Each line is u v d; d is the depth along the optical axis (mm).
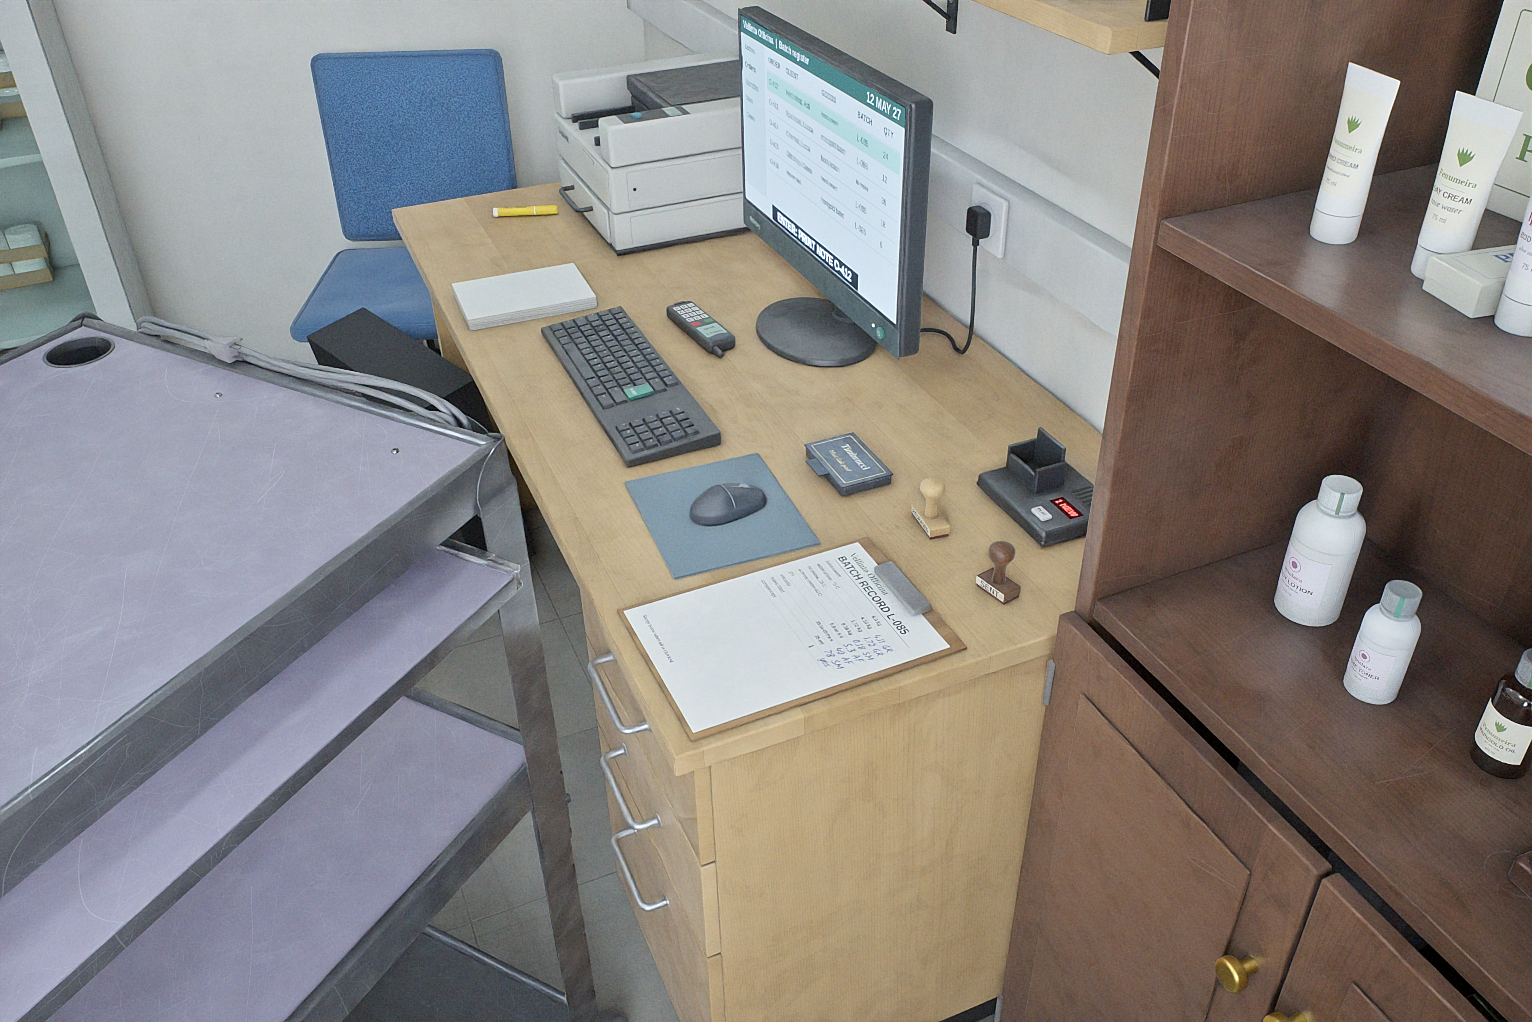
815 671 1311
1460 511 1181
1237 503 1231
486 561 1113
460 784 1291
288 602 925
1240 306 1086
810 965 1525
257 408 1169
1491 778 1020
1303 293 880
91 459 1101
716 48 2587
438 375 2370
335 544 990
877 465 1613
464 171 2907
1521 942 892
